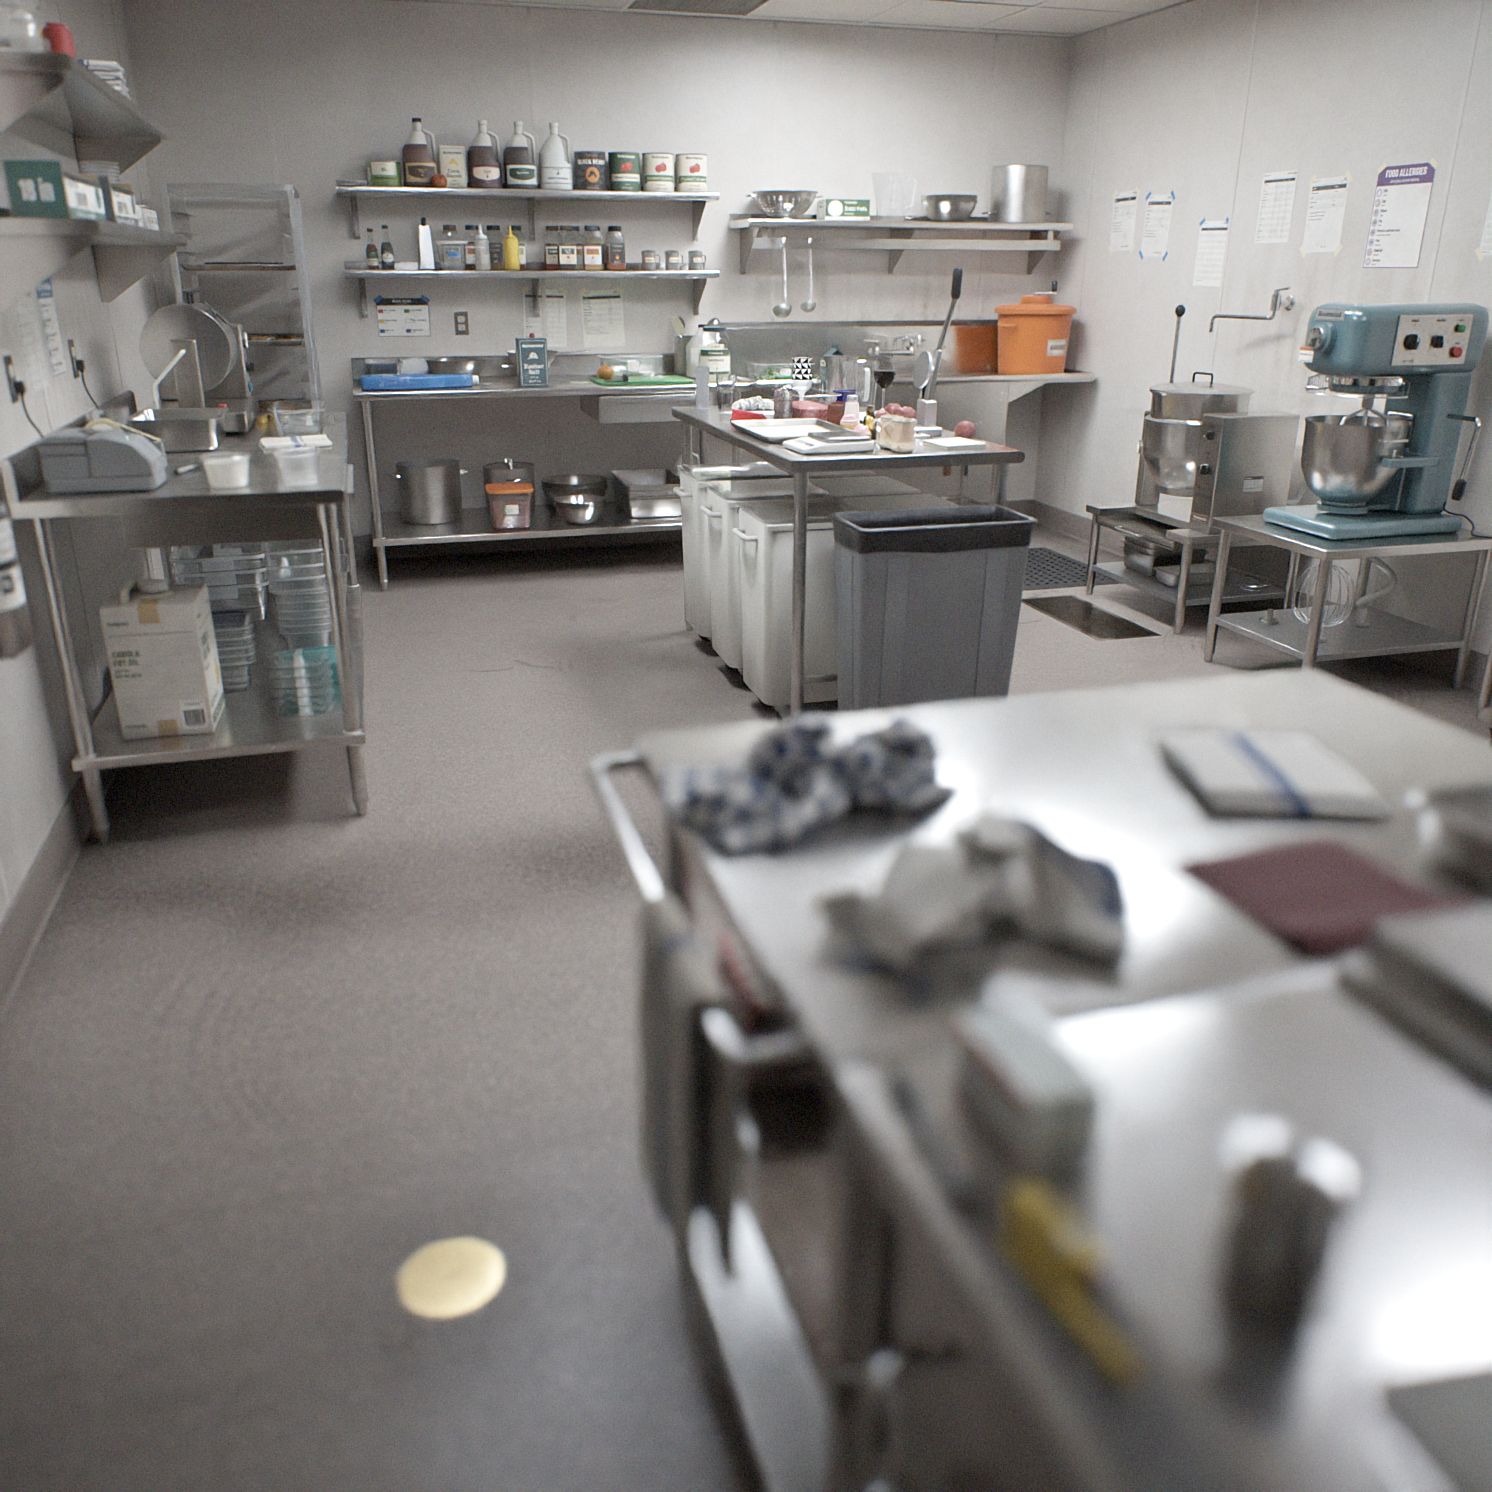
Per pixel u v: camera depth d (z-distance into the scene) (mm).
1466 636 4492
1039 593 5898
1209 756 1504
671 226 6412
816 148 6483
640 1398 1700
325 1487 1575
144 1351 1771
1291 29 5135
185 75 5609
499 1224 2008
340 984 2677
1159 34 5955
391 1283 1891
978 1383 820
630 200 6172
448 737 4079
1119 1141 881
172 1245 1963
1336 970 1077
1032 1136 838
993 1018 919
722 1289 1659
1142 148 6168
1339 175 4964
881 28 6371
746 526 4066
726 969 1599
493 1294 1871
